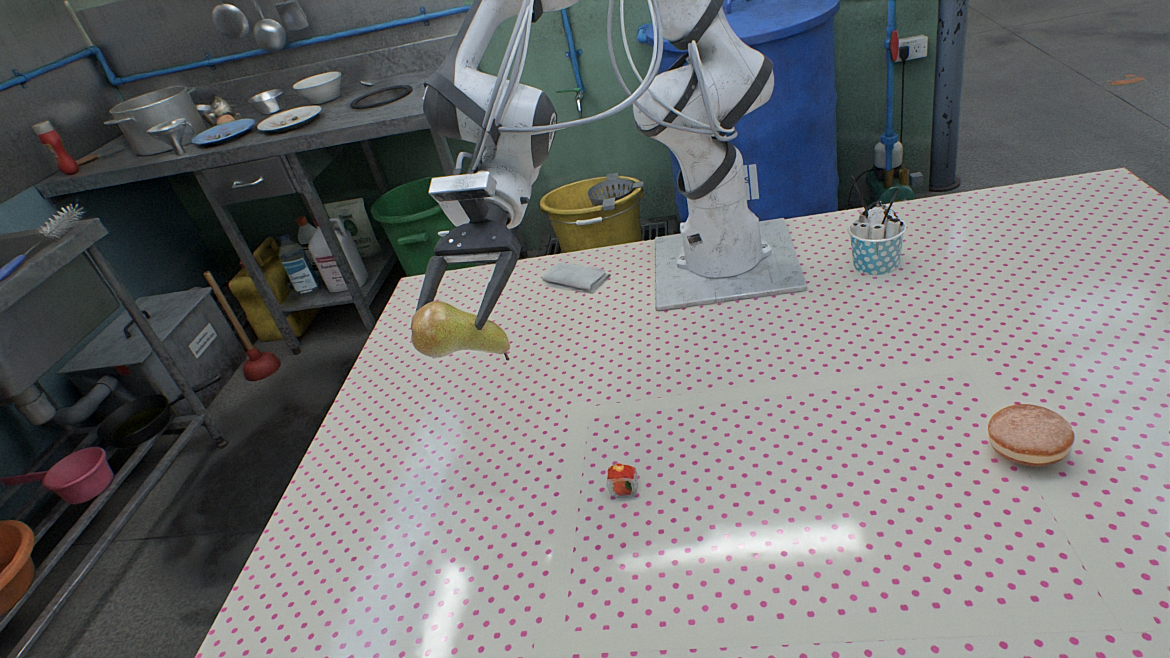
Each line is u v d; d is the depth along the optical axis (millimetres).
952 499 891
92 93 2832
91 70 2841
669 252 1518
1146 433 914
